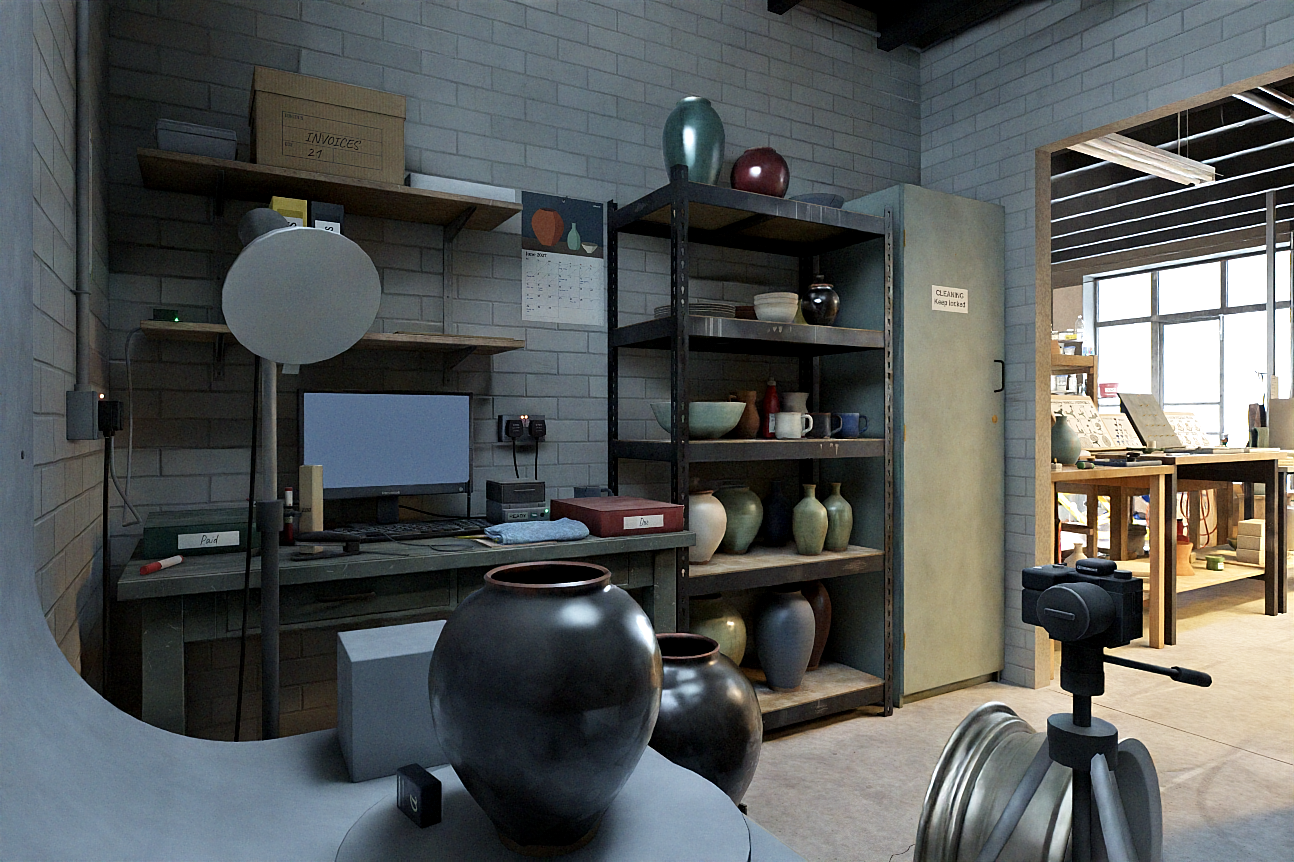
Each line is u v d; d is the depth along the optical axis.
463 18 2.406
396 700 0.898
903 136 3.397
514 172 2.492
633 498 2.317
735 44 2.935
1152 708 2.782
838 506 2.722
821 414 2.641
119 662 1.962
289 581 1.584
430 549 1.808
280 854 0.728
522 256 2.500
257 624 1.600
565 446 2.585
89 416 1.342
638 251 2.724
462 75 2.405
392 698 0.896
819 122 3.149
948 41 3.321
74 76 1.414
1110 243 8.607
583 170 2.615
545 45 2.544
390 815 0.717
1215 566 4.125
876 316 2.879
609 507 2.068
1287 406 4.780
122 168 1.962
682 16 2.814
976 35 3.200
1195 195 6.758
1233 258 7.954
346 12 2.232
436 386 2.367
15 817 0.576
